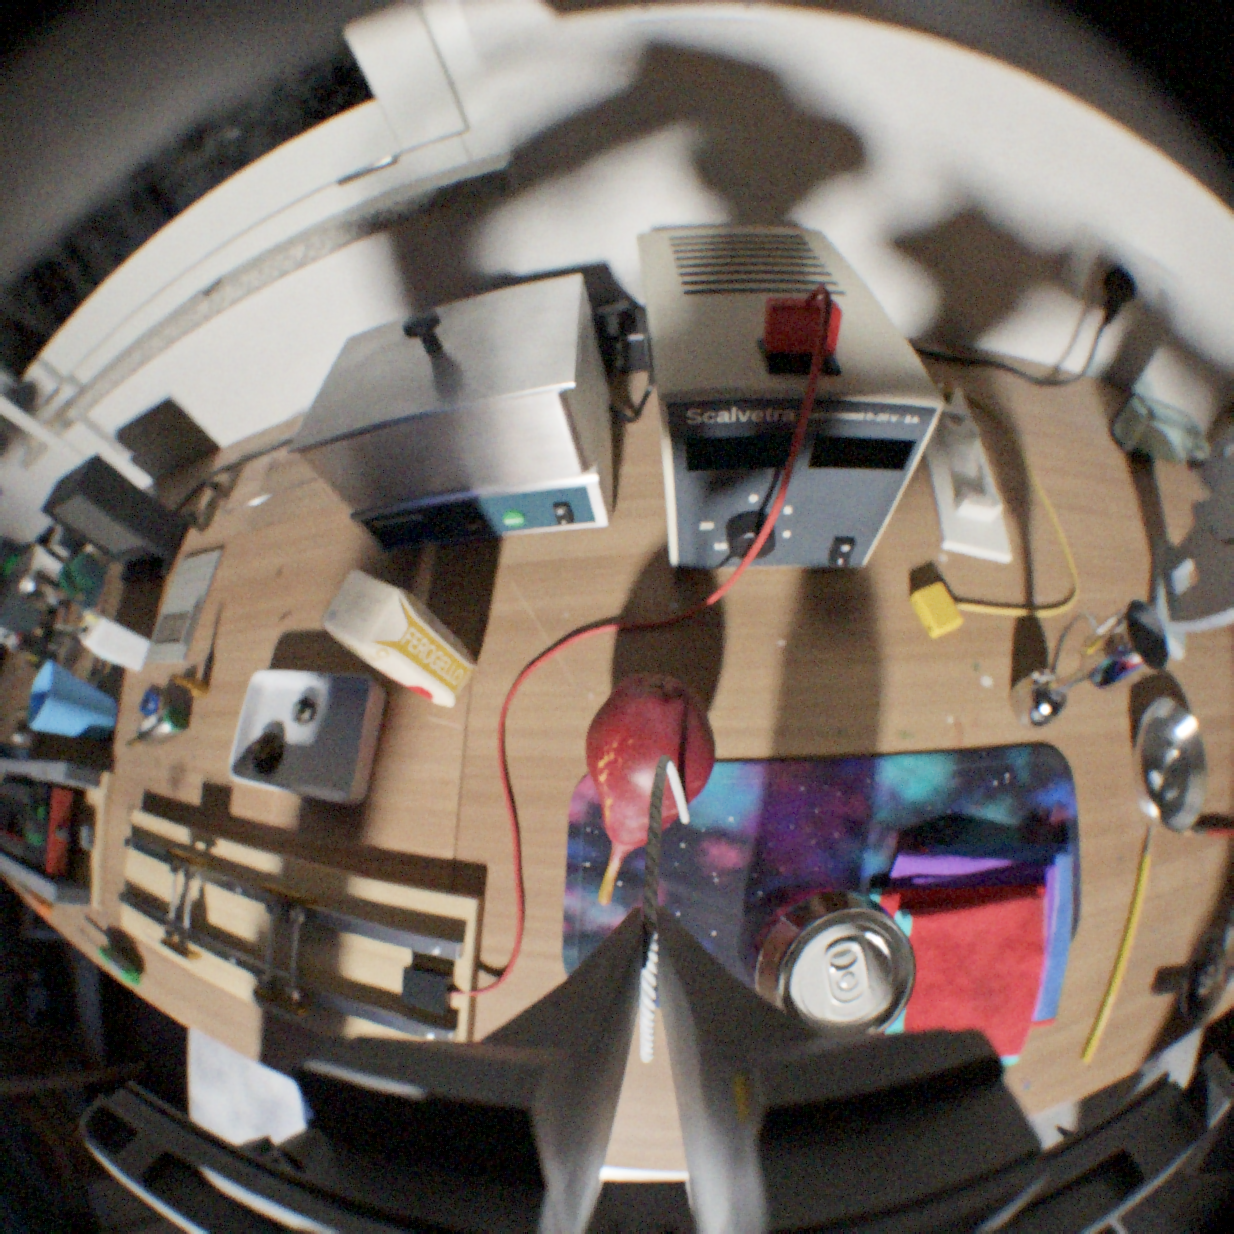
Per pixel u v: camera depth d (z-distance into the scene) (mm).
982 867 203
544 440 262
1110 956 160
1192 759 168
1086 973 164
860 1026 133
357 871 300
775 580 303
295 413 514
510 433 257
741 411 182
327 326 401
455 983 252
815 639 284
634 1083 221
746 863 250
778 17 103
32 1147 519
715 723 282
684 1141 64
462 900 268
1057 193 136
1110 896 175
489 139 255
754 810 259
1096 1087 125
